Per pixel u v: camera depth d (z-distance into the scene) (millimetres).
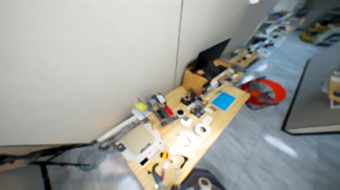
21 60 352
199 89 1306
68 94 548
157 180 706
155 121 1194
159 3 518
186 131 1117
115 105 900
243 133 1747
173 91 1536
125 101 959
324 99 1635
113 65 601
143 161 891
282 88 1641
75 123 738
